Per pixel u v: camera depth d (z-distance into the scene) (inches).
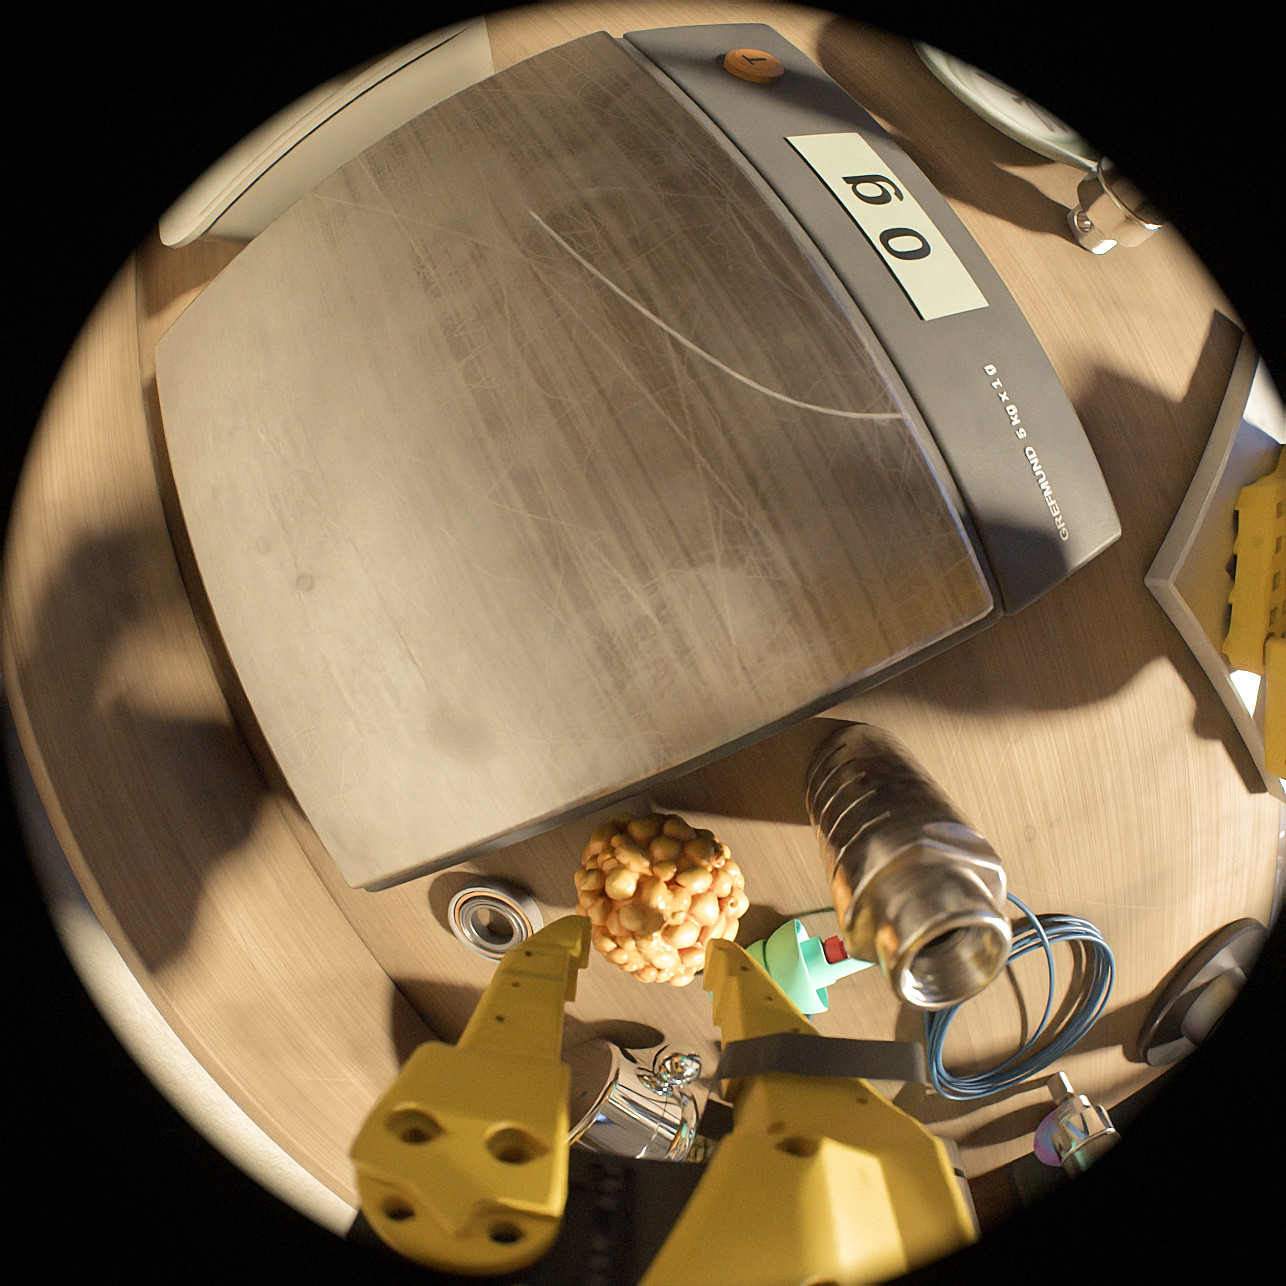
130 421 5.99
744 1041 3.00
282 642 4.90
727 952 4.16
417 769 4.93
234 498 4.73
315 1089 4.88
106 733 4.59
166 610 6.21
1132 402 5.04
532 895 6.83
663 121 3.71
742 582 4.37
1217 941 5.76
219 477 4.71
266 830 6.64
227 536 4.80
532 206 3.99
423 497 4.52
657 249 3.99
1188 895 5.91
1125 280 4.69
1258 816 5.56
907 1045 2.73
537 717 4.71
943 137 4.66
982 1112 6.92
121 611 5.35
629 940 4.97
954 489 4.44
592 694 4.63
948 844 3.43
